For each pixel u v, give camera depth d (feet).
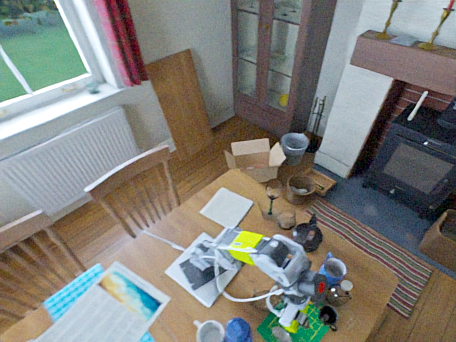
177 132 7.741
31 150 5.297
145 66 6.334
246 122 9.685
